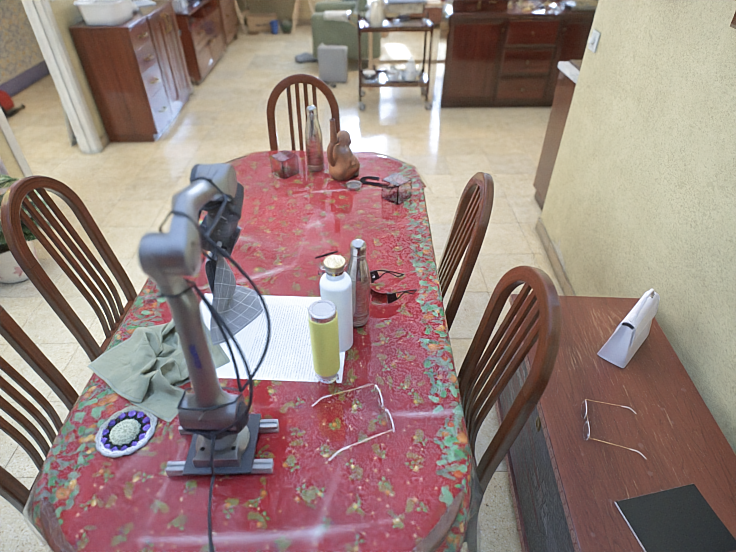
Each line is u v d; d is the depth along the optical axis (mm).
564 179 2568
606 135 2094
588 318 1618
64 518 885
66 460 974
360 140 4043
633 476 1185
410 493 909
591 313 1636
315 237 1590
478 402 1189
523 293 1059
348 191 1828
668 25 1652
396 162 2013
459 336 2282
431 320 1280
